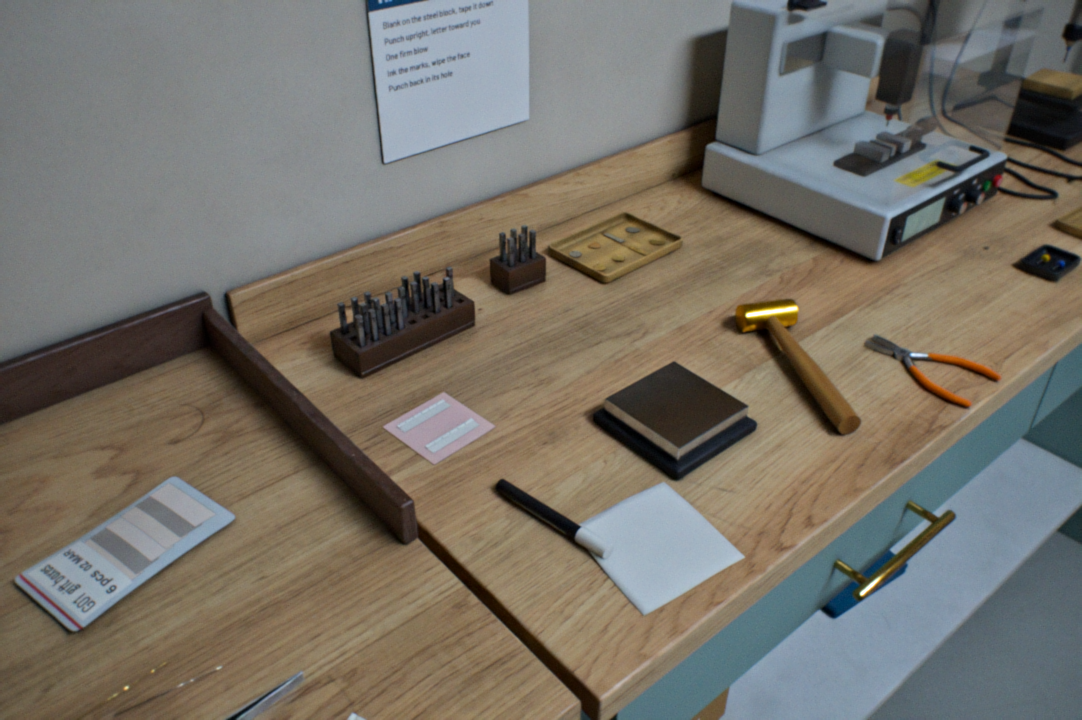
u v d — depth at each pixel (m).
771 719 1.454
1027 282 1.147
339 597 0.718
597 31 1.185
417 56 1.022
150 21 0.829
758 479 0.856
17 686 0.653
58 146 0.826
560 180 1.243
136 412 0.908
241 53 0.896
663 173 1.380
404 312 1.019
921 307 1.100
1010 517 1.815
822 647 1.565
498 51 1.091
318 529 0.777
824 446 0.894
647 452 0.871
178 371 0.964
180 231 0.937
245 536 0.771
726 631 0.798
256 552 0.756
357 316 0.957
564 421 0.926
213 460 0.849
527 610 0.732
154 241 0.924
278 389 0.868
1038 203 1.330
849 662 1.541
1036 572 1.934
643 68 1.270
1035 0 1.954
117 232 0.895
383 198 1.083
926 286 1.140
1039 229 1.264
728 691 1.425
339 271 1.072
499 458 0.881
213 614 0.705
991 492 1.873
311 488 0.818
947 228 1.267
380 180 1.069
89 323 0.918
